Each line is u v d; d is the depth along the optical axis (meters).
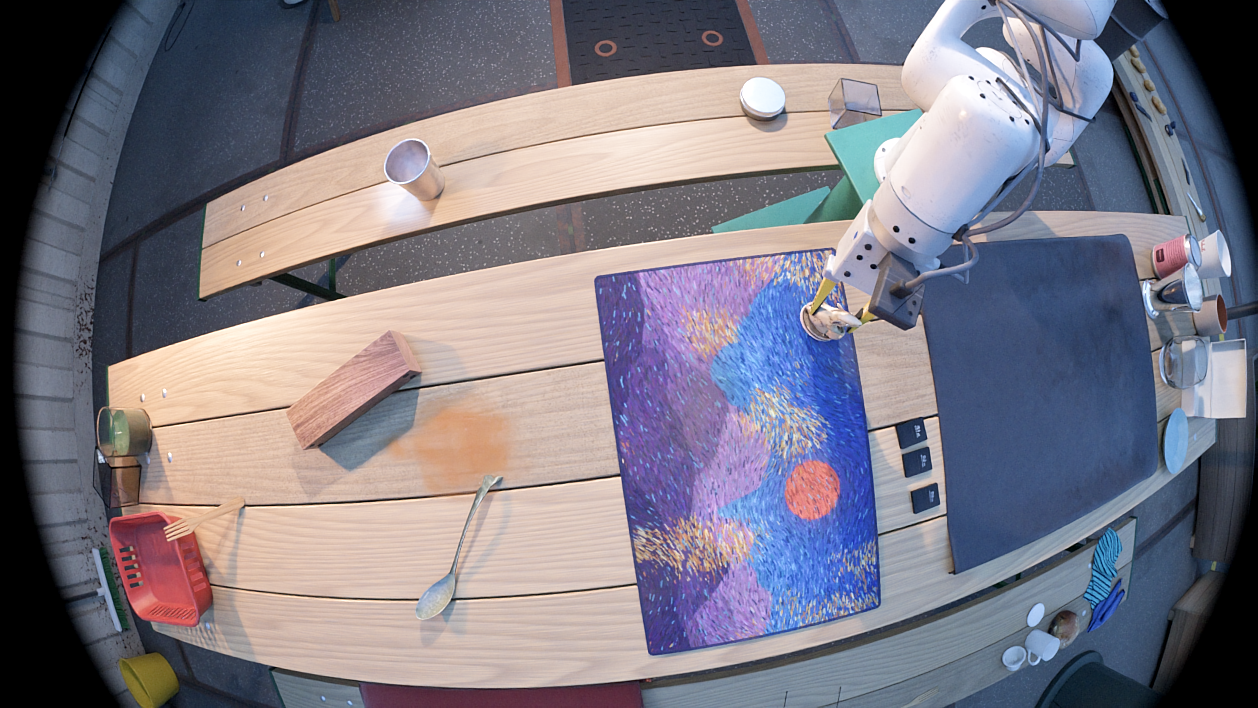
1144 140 1.323
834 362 0.529
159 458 0.519
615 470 0.522
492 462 0.522
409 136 0.878
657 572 0.508
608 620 0.505
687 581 0.507
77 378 1.192
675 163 0.868
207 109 1.413
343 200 0.866
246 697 1.182
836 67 0.892
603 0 1.421
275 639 0.496
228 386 0.530
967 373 0.528
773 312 0.535
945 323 0.535
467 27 1.416
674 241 0.545
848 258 0.397
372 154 0.875
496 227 1.342
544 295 0.540
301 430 0.493
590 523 0.516
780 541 0.511
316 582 0.506
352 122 1.383
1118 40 1.000
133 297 1.334
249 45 1.442
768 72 0.889
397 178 0.802
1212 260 0.436
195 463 0.519
